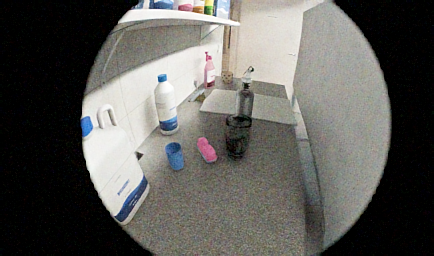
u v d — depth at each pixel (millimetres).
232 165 523
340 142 474
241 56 2346
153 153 528
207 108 822
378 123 270
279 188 451
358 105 376
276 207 394
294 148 613
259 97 987
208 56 966
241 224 348
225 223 348
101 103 326
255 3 1828
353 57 396
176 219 337
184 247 272
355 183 317
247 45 2232
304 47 1137
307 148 1983
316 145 690
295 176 492
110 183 233
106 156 226
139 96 512
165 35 565
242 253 276
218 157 549
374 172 250
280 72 2360
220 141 622
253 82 1235
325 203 464
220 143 612
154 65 559
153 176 444
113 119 284
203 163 520
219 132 669
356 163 349
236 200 411
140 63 470
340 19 448
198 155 548
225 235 318
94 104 296
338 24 478
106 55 295
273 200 414
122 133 281
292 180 478
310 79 930
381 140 242
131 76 442
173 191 412
